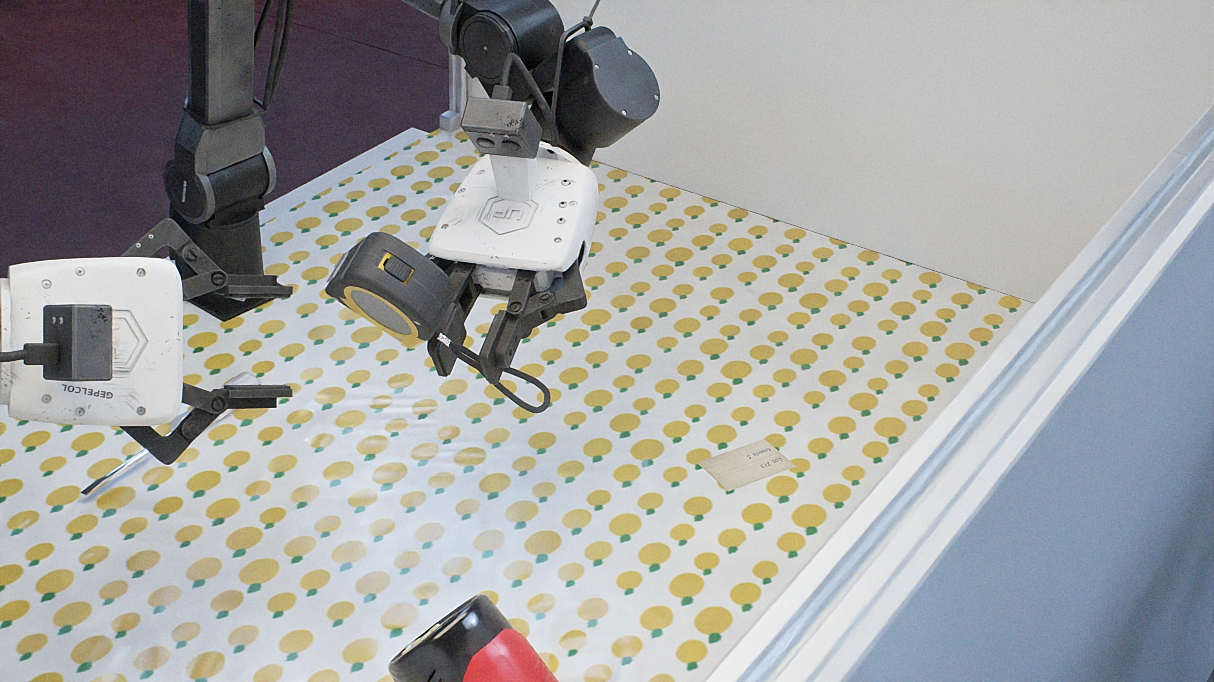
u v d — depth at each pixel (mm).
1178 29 1439
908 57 1595
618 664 1182
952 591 422
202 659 1170
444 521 1311
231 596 1227
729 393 1480
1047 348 492
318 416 1427
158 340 994
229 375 1475
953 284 1661
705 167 1785
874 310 1612
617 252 1691
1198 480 774
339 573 1254
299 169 3822
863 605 385
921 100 1607
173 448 1020
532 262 1110
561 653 1189
